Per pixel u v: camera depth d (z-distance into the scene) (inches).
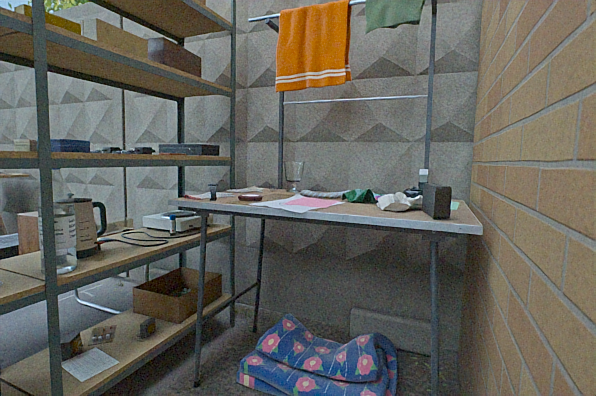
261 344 51.34
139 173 86.98
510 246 25.41
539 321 17.93
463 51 54.58
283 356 50.10
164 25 63.50
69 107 96.91
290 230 71.01
